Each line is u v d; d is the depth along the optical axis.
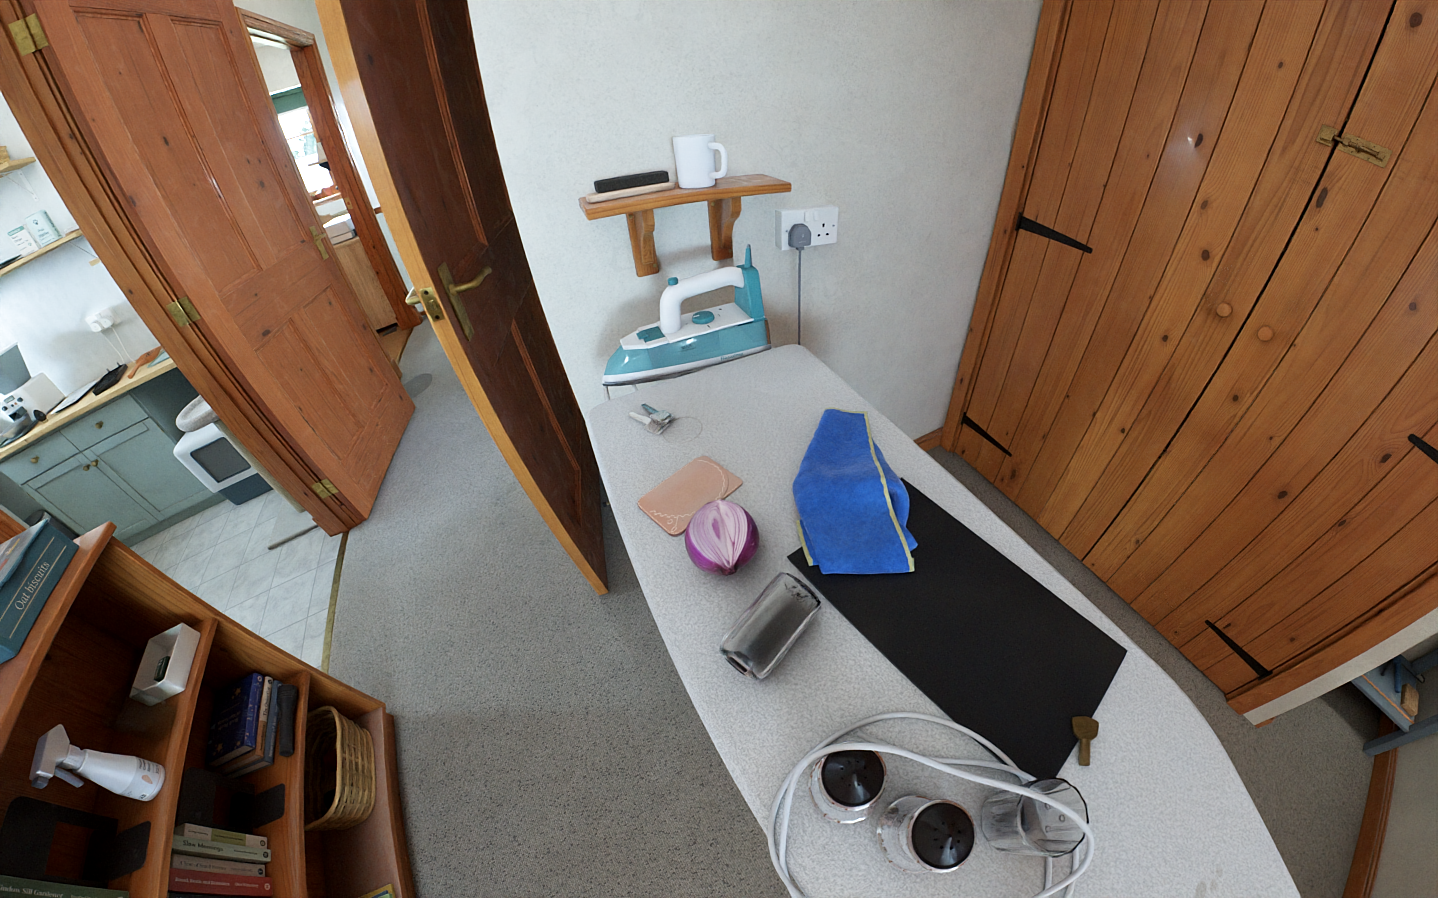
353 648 0.897
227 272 0.641
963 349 1.605
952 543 0.455
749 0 0.535
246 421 0.761
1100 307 1.108
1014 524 1.622
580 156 0.556
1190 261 0.861
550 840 0.721
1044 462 1.490
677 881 0.722
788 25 0.599
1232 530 0.992
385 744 0.702
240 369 0.699
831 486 0.473
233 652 0.427
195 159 0.464
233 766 0.354
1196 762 0.293
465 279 0.651
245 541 1.006
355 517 1.192
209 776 0.291
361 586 1.047
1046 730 0.316
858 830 0.258
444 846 0.633
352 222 1.746
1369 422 0.643
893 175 0.951
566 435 1.233
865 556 0.414
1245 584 0.994
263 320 0.791
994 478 1.732
